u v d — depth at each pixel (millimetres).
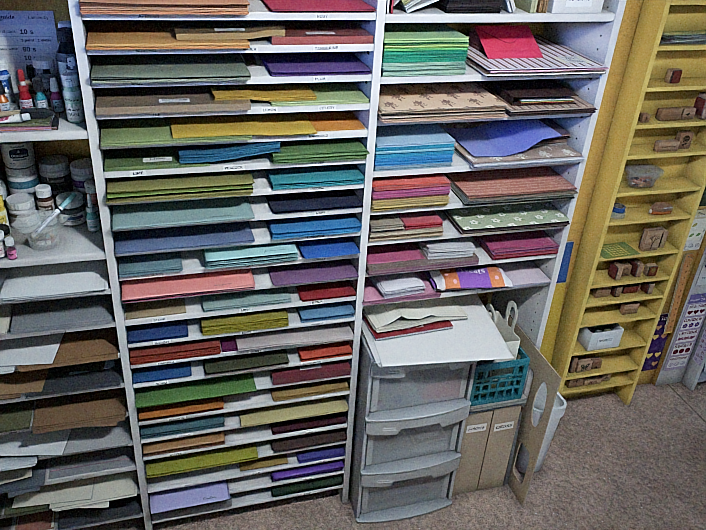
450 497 2226
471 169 1703
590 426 2570
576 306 2367
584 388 2568
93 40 1330
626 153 2058
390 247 1853
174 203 1608
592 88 1700
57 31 1453
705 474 2400
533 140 1737
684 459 2455
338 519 2151
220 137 1468
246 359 1830
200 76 1382
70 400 1810
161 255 1655
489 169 1718
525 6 1555
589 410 2644
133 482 1953
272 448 2016
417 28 1579
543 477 2345
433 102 1602
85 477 1866
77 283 1584
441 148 1644
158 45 1341
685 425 2604
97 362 1783
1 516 1855
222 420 1896
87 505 1884
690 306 2597
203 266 1640
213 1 1334
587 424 2578
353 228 1685
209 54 1525
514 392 2120
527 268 2007
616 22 1603
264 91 1505
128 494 1916
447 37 1517
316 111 1517
